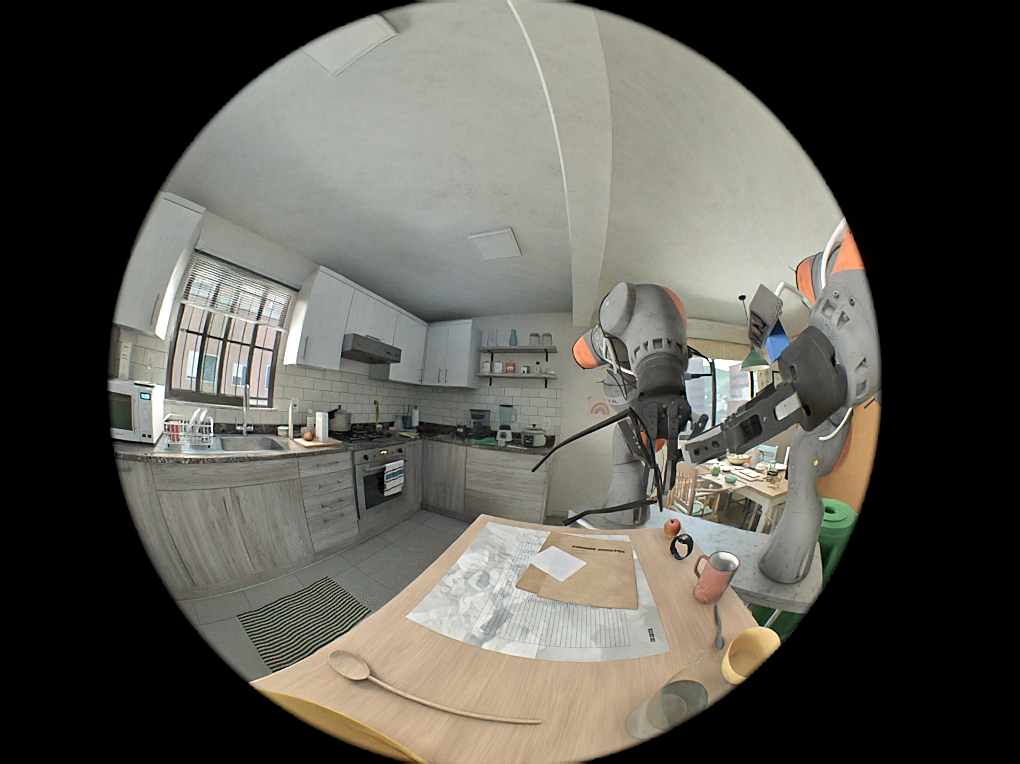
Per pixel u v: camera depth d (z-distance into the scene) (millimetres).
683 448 132
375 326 1851
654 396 247
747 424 89
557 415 2384
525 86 282
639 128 341
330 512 1102
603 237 959
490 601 299
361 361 2044
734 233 603
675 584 241
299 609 435
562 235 1213
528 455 1863
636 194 725
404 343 2265
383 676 82
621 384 695
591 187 649
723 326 1639
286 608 381
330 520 1054
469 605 284
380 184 772
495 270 1730
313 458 1054
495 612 268
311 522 936
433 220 1129
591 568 380
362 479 1393
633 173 601
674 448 194
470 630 218
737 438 81
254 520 557
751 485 722
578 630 204
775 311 62
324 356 1361
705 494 885
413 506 2101
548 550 481
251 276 829
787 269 466
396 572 1120
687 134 240
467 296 2251
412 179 782
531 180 805
